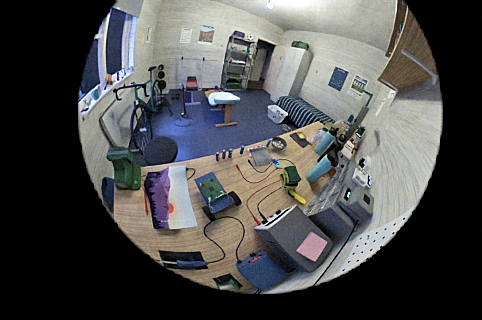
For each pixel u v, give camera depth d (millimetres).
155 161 484
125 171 155
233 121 2105
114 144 410
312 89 2995
